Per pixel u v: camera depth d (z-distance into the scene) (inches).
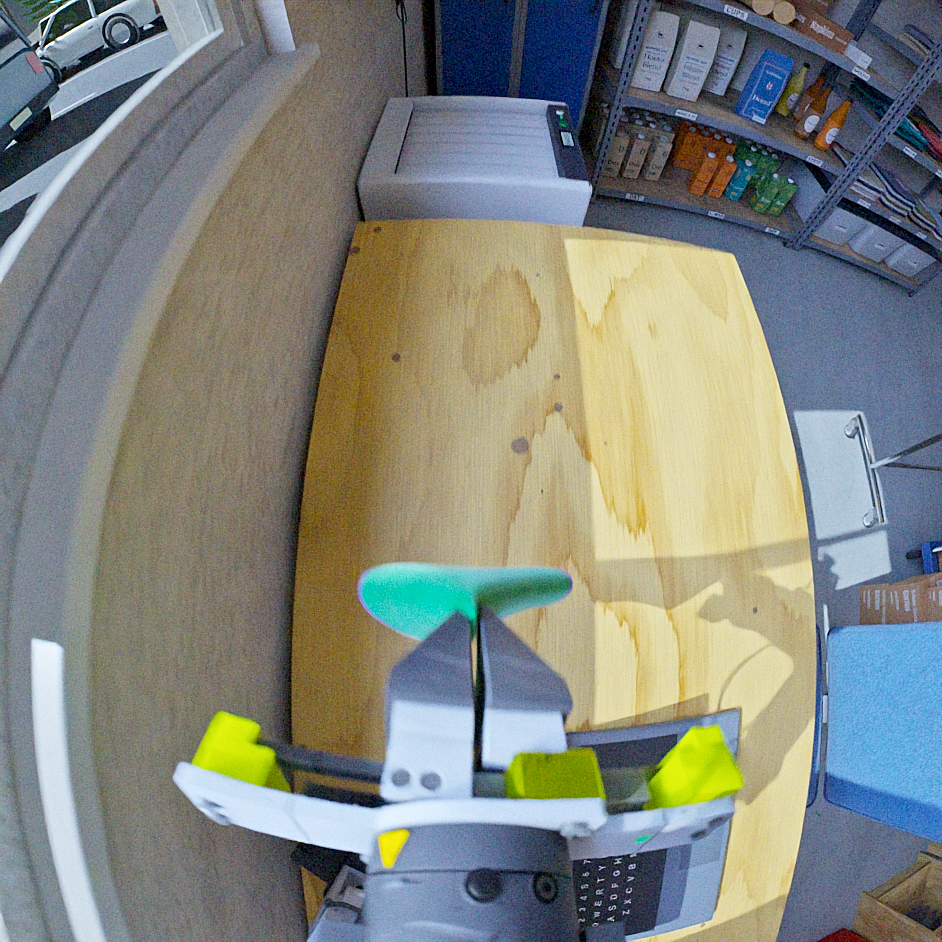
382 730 15.76
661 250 23.61
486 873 2.54
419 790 3.48
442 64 41.98
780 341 57.62
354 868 11.74
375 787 15.00
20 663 4.80
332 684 16.21
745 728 15.91
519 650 5.44
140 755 7.20
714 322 22.11
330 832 3.28
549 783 3.40
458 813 3.02
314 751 4.11
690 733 4.27
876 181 44.52
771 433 20.20
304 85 13.29
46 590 5.28
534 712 4.40
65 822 3.99
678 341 21.52
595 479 19.09
